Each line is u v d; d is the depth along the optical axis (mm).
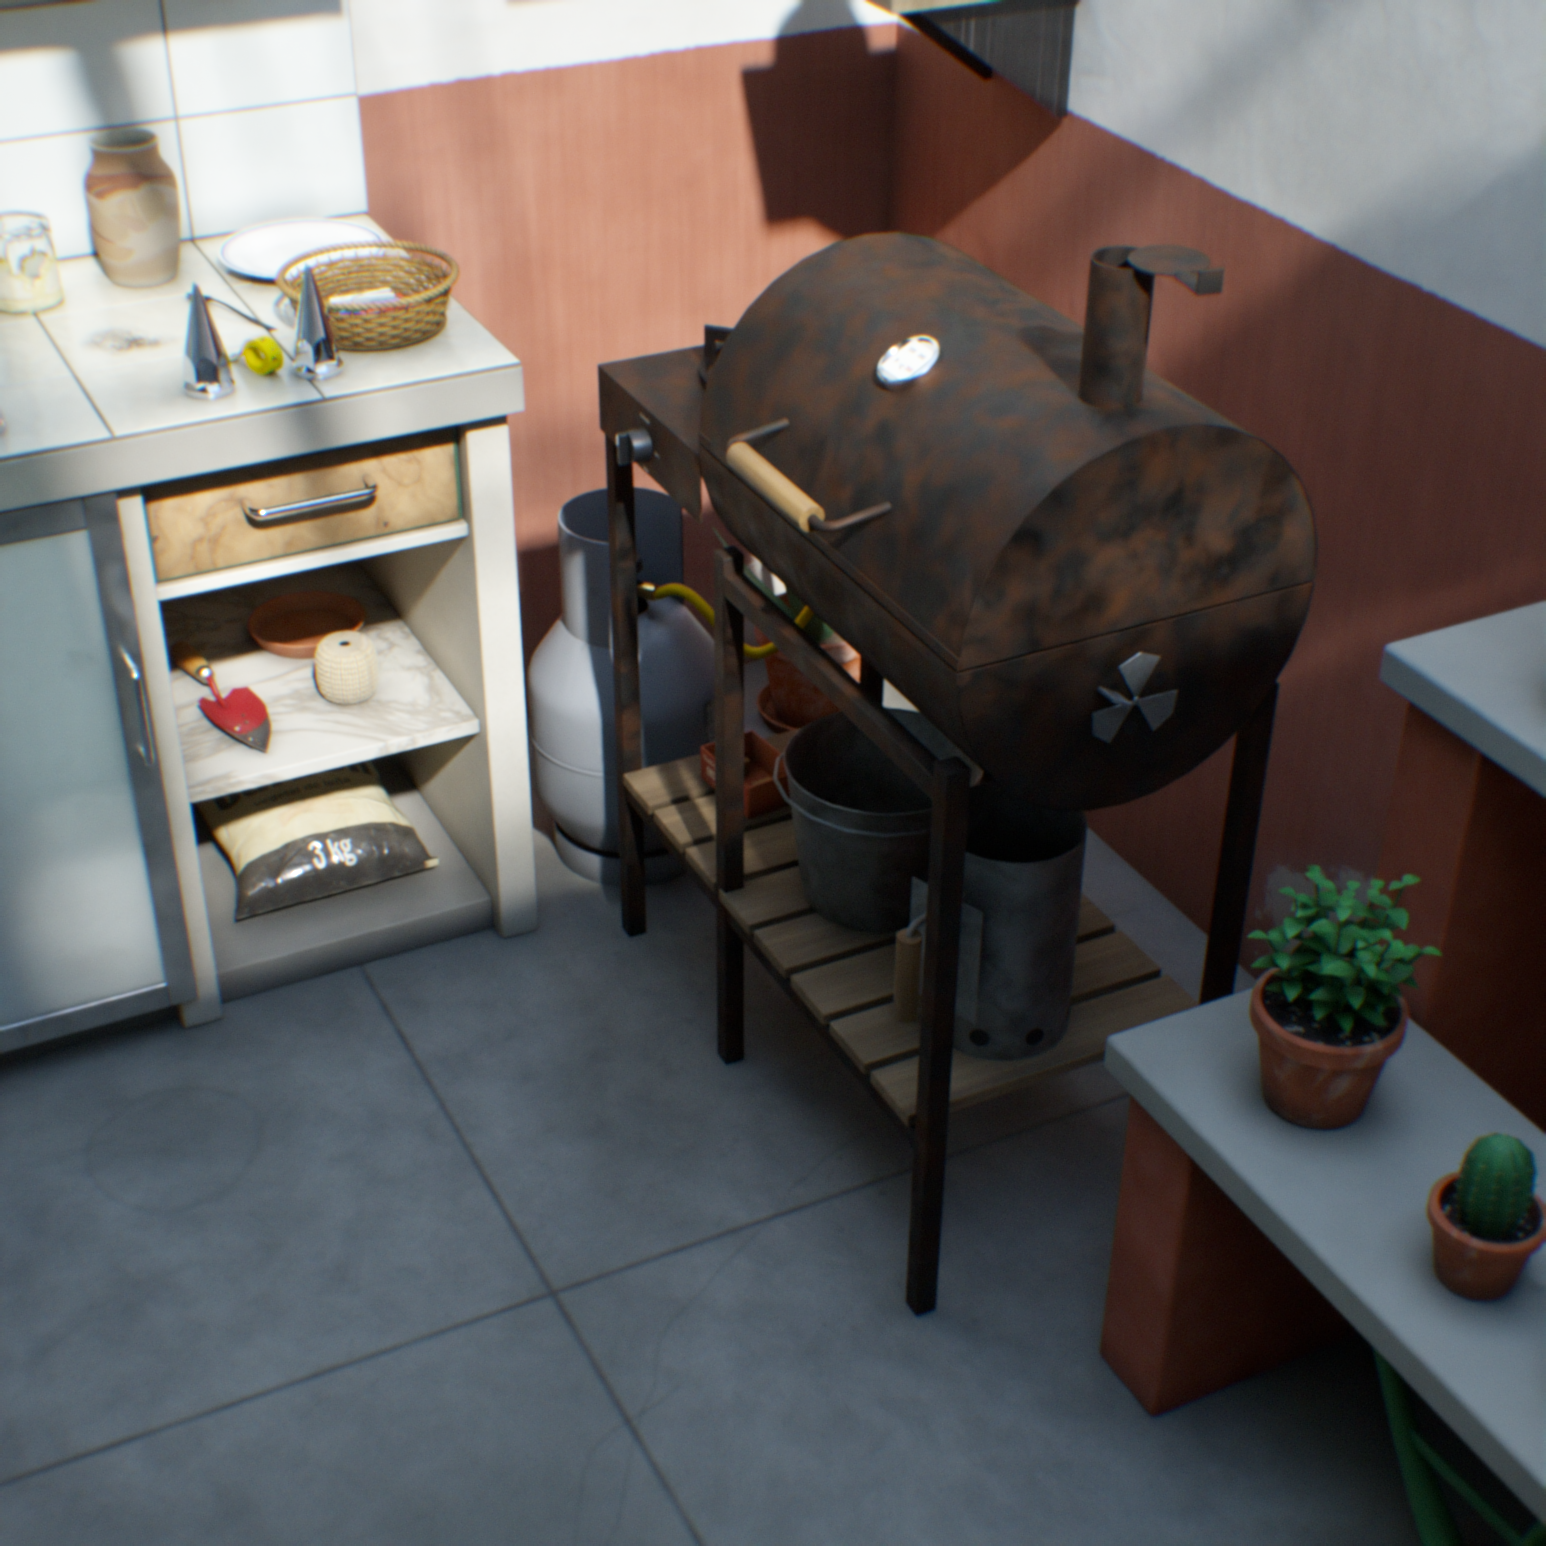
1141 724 2149
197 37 2762
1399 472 2473
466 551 2741
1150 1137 2218
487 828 2955
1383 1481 2296
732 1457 2315
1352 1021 2029
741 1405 2371
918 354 2145
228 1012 2893
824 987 2529
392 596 3092
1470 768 2071
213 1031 2862
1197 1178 2184
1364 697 2621
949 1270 2532
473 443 2636
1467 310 2321
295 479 2587
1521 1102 2372
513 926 3016
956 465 2042
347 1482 2286
